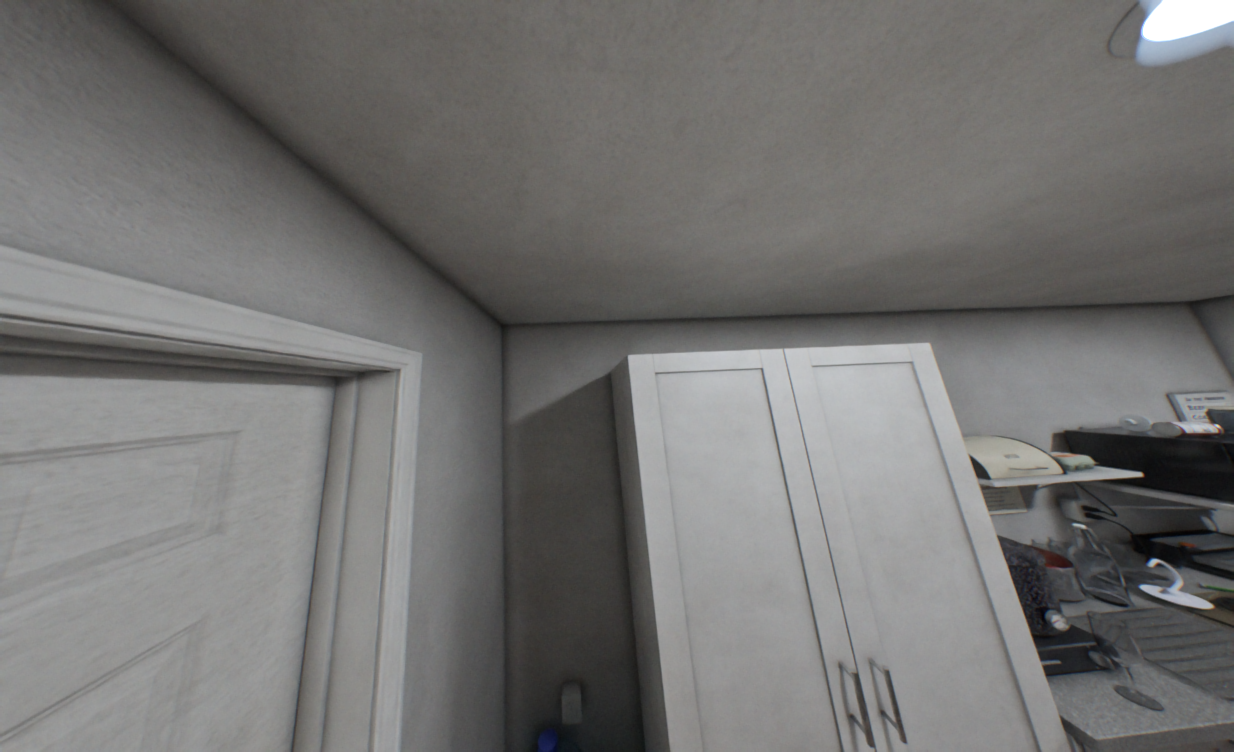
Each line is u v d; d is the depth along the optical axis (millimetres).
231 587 388
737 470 750
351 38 287
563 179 487
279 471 458
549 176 479
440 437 754
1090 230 750
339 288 471
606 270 852
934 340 1506
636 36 296
